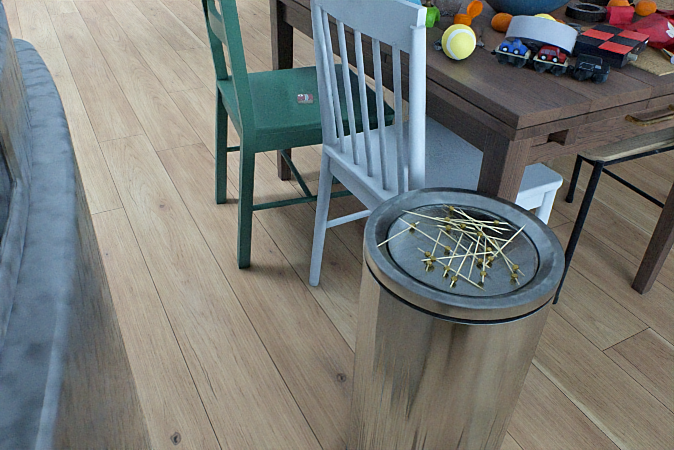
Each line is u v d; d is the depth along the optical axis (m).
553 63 1.063
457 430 0.896
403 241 0.879
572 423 1.307
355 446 1.083
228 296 1.624
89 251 0.456
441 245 0.866
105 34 3.537
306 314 1.575
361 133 1.481
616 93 1.011
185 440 1.242
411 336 0.808
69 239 0.388
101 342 0.428
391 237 0.862
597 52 1.124
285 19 1.776
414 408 0.885
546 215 1.372
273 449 1.232
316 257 1.612
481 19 1.373
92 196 2.025
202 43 3.436
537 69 1.082
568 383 1.403
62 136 0.509
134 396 0.628
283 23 1.808
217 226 1.900
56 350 0.306
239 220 1.642
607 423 1.308
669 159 2.401
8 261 0.333
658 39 1.248
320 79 1.314
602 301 1.654
